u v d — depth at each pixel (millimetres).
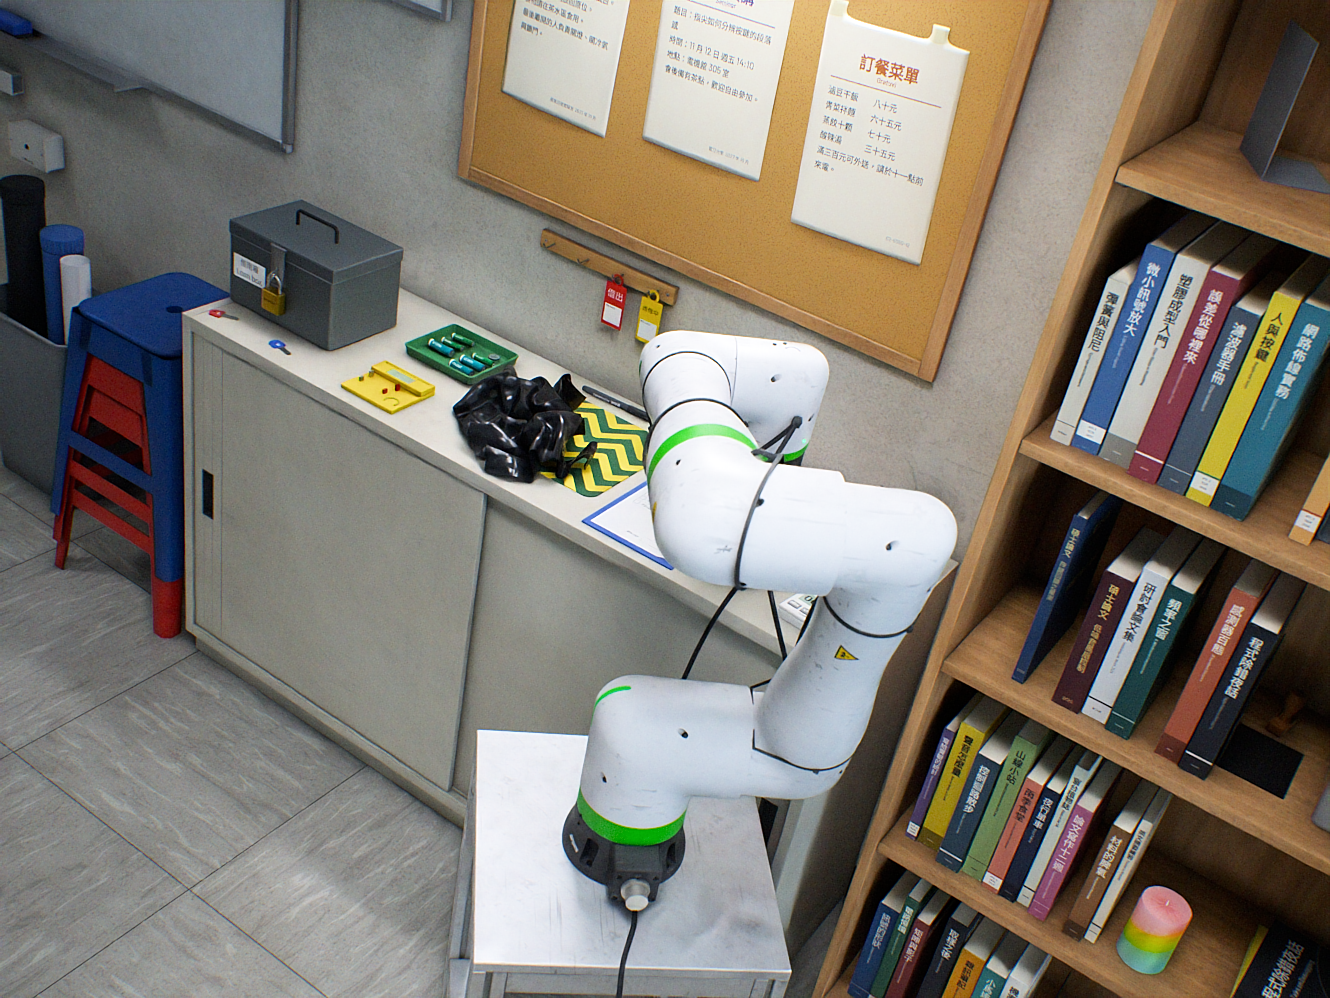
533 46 2229
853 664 1508
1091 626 1768
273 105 2607
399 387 2279
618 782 1669
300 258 2312
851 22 1923
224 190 2788
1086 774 1863
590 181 2267
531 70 2248
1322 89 1640
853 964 2309
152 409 2602
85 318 2626
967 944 2110
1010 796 1940
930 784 2015
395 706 2473
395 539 2305
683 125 2129
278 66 2563
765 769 1669
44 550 2974
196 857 2376
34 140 2999
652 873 1686
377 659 2452
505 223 2415
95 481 2767
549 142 2284
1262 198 1502
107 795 2455
